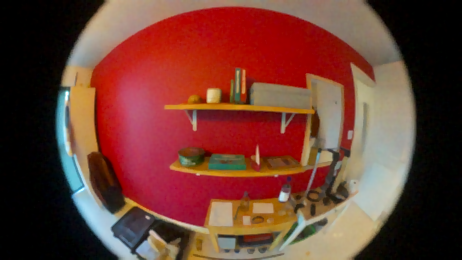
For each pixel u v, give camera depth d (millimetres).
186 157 539
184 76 662
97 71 595
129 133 707
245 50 643
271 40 631
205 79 666
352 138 717
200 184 750
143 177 757
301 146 717
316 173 748
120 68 629
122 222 366
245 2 527
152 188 770
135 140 714
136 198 807
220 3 538
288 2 431
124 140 715
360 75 650
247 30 621
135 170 750
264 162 646
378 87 543
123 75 642
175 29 608
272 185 752
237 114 692
